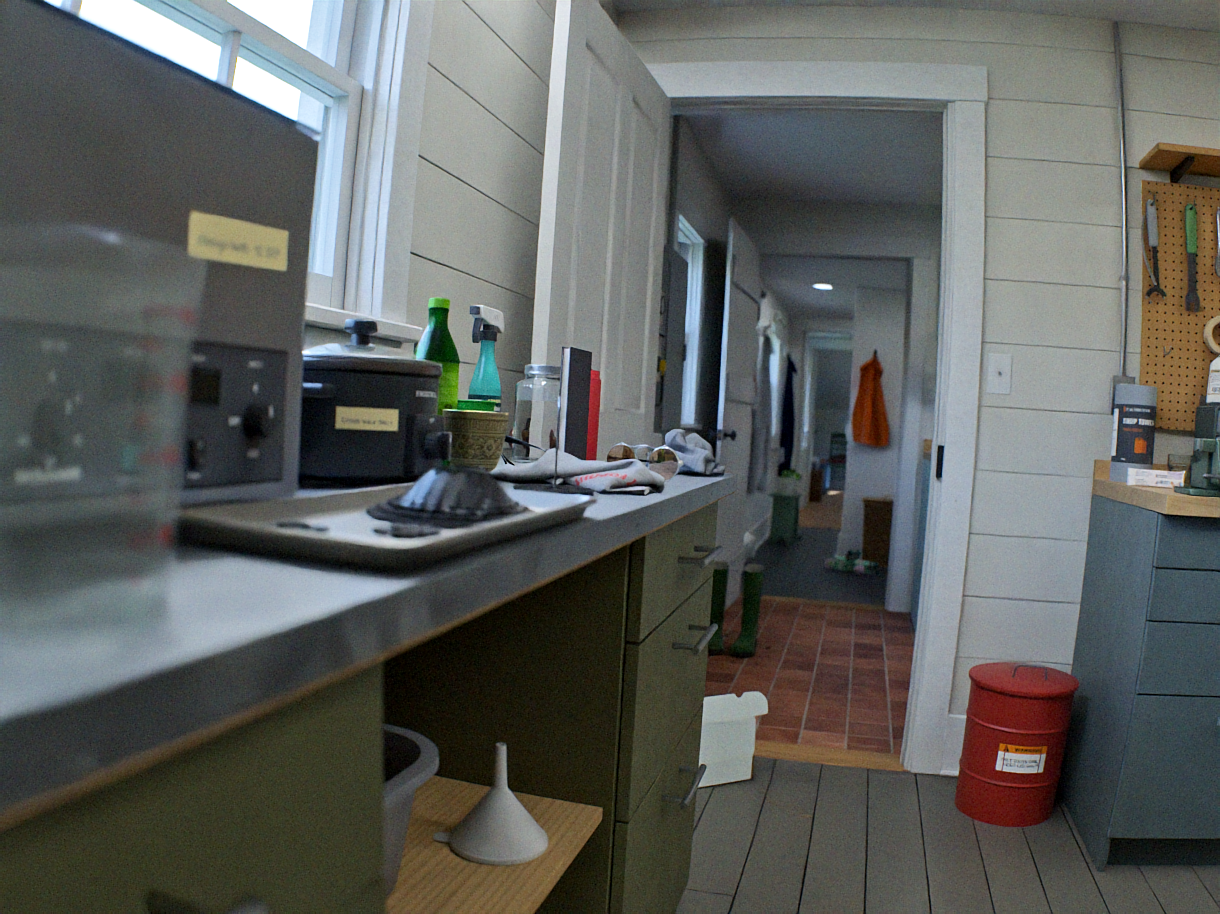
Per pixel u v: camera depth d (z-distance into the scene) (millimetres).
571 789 1116
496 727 1140
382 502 765
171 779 319
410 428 924
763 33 2580
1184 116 2258
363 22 1460
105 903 276
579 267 2011
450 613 498
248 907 305
